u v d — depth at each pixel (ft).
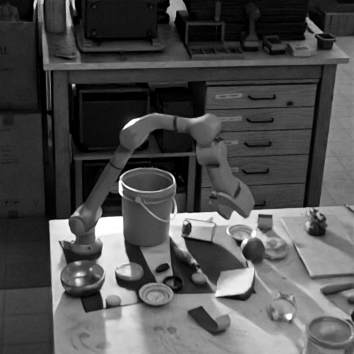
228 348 7.059
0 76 13.230
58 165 12.957
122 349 6.998
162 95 13.171
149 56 12.547
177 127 7.426
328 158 16.781
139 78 12.585
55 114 12.582
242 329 7.300
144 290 7.688
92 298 7.633
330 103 13.253
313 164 13.690
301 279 8.036
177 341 7.119
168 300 7.528
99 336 7.143
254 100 13.056
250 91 12.978
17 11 14.033
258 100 13.067
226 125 13.166
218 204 7.742
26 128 13.520
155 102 13.543
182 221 8.959
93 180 14.011
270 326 7.353
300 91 13.117
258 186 13.745
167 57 12.534
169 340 7.128
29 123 13.491
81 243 8.305
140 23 12.483
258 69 12.835
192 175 13.528
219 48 12.899
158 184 8.678
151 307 7.544
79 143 13.052
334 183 15.795
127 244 8.493
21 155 13.706
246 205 7.741
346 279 8.063
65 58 12.332
